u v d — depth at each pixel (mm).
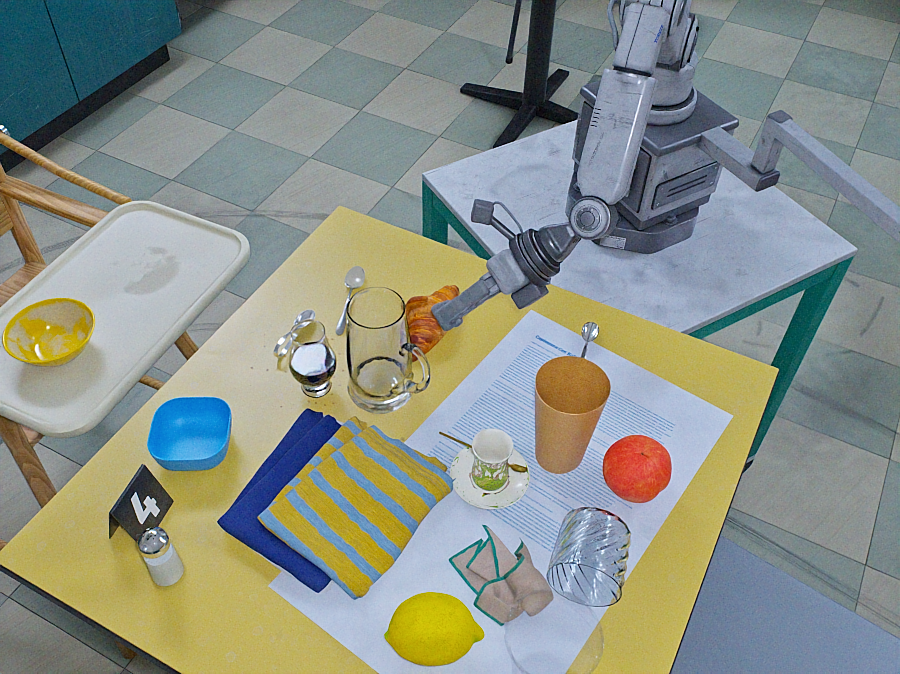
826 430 2092
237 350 1250
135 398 2125
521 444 1146
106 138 2837
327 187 2687
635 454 1048
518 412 1182
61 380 1204
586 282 1412
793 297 2393
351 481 1072
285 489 1057
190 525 1060
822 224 1518
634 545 1050
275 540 1023
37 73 2593
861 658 1254
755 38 3330
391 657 954
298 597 999
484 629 977
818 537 1898
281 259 2465
